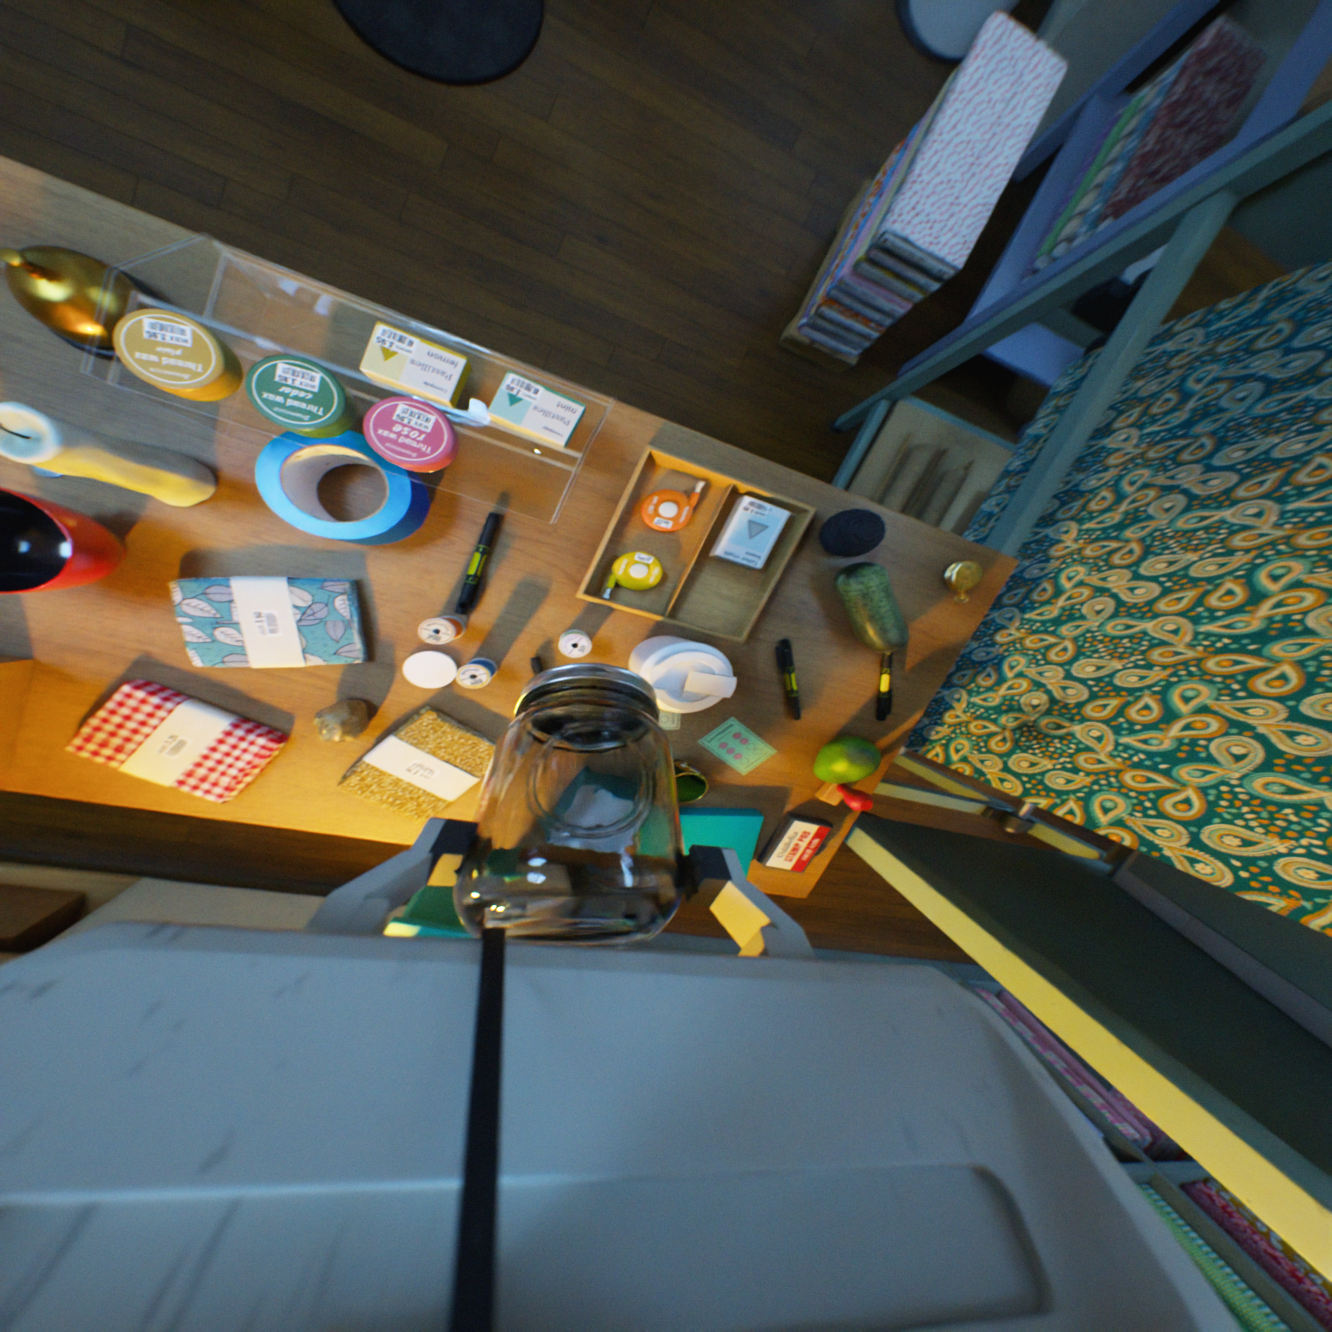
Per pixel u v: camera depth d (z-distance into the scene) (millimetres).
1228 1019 419
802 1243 64
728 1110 75
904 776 1731
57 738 414
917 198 828
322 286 364
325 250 1035
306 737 452
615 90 1051
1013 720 573
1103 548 560
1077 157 1063
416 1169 61
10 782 417
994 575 543
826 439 1346
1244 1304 1055
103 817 1267
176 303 351
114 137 931
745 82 1090
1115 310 727
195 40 915
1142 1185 1285
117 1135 58
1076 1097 1496
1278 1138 275
